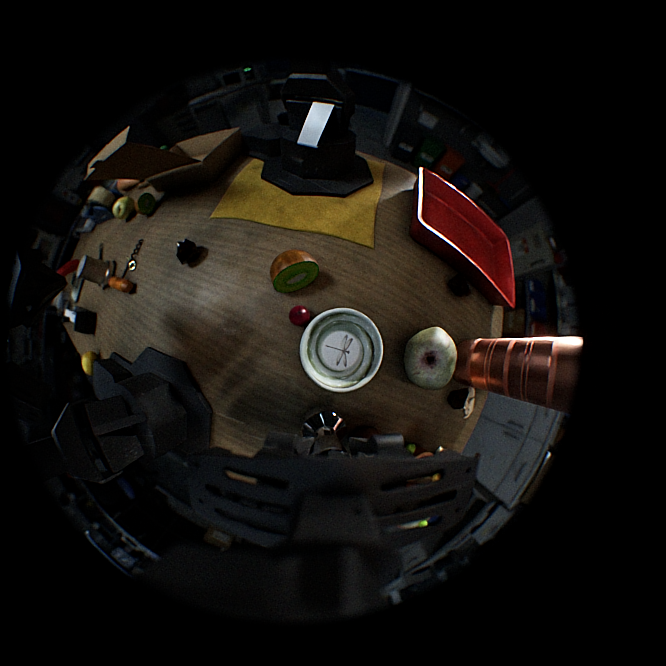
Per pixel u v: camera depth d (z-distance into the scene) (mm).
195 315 223
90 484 452
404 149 828
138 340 234
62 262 671
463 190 934
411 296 199
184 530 1015
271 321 214
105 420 107
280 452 88
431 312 196
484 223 148
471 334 188
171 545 694
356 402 205
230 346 218
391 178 198
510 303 132
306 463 56
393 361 202
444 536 452
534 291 415
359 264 205
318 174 188
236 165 223
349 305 207
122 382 153
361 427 204
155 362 218
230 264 219
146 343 231
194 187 230
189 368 223
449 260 179
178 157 123
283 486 76
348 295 207
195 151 212
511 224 637
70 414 66
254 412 215
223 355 219
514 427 419
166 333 227
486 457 544
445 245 157
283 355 213
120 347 239
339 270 207
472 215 157
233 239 219
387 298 202
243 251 218
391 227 201
